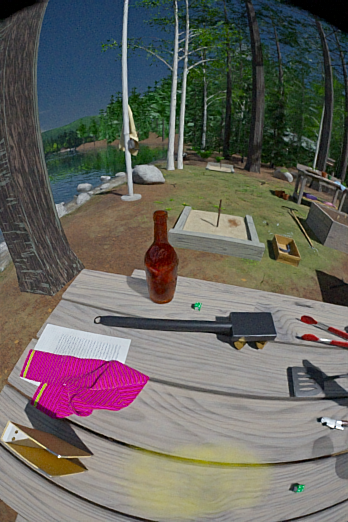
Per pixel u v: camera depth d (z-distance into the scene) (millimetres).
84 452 236
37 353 390
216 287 1004
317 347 406
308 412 277
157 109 37848
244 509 151
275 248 2013
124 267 1828
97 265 1860
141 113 46060
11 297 1537
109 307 509
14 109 619
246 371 370
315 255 2022
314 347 409
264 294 961
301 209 3413
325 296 1509
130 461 242
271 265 1853
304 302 909
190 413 312
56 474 140
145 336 443
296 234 2440
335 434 218
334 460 171
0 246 2707
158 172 4044
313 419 262
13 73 388
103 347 418
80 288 562
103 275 604
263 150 8586
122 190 3841
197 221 2491
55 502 150
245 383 350
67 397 316
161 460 246
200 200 3262
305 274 1752
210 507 167
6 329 1267
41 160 1052
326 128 3814
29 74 493
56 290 1577
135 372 356
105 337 438
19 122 719
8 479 154
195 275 1733
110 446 261
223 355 402
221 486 199
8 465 181
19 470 182
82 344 422
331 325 435
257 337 381
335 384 307
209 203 3154
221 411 311
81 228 2504
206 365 387
